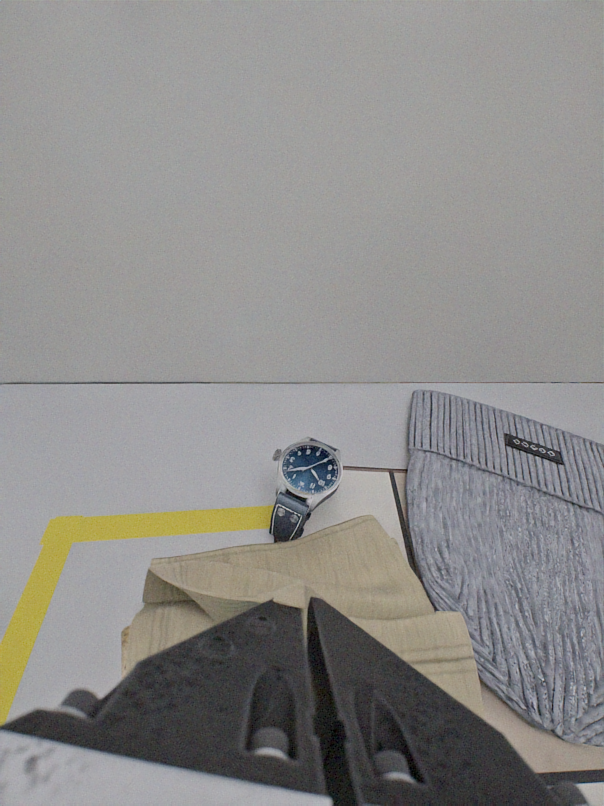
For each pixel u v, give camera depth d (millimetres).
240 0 143
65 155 177
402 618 169
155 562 200
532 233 243
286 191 204
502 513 229
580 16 158
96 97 161
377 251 240
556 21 159
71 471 239
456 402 304
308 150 189
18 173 181
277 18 149
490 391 362
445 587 193
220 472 252
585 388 387
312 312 274
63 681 158
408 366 338
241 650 62
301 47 157
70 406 282
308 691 54
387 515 240
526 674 167
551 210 231
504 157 203
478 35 160
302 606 85
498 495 239
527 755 156
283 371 323
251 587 170
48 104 161
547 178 215
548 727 156
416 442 270
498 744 50
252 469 257
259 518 229
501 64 169
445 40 160
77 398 289
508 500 236
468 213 227
